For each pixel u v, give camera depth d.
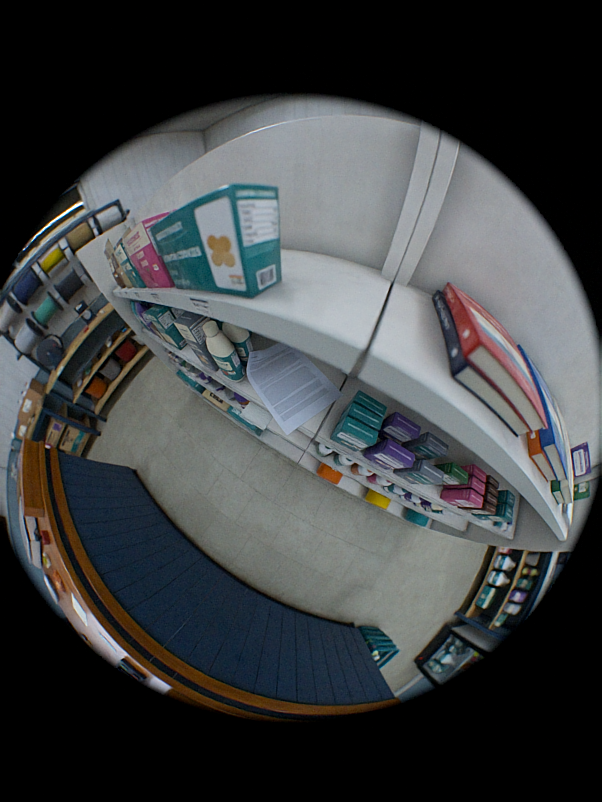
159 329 0.444
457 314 0.103
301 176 0.101
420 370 0.102
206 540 0.814
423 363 0.106
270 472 1.052
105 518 0.366
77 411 0.957
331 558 0.783
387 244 0.163
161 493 0.932
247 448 1.123
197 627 0.200
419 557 0.703
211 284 0.143
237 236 0.081
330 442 0.376
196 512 0.900
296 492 0.994
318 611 0.576
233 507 0.937
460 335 0.092
